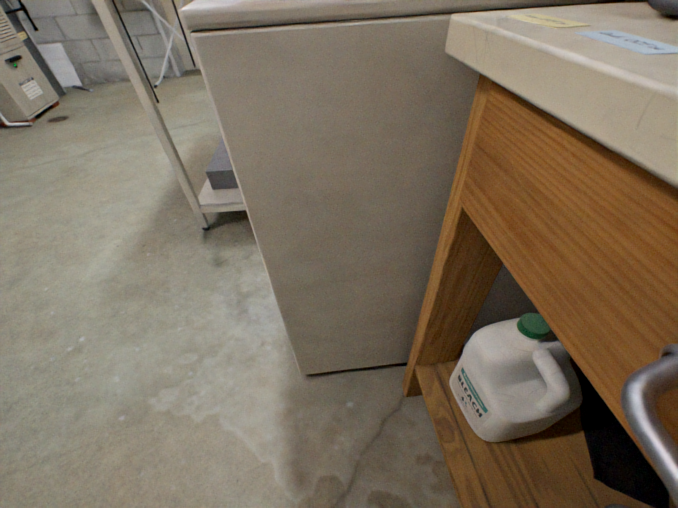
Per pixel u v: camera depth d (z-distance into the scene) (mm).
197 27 313
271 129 394
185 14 304
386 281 645
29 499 764
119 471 798
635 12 265
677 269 152
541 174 230
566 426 637
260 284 1226
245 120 383
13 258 1400
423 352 697
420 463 783
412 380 809
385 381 934
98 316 1149
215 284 1236
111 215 1604
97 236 1486
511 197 269
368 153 433
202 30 319
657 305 163
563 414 535
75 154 2143
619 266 181
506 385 533
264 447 822
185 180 1277
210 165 1426
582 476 578
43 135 2413
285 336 1057
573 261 213
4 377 995
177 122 2479
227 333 1075
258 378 957
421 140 427
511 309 782
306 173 445
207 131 2321
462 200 356
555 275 231
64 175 1934
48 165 2042
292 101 373
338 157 433
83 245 1443
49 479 792
